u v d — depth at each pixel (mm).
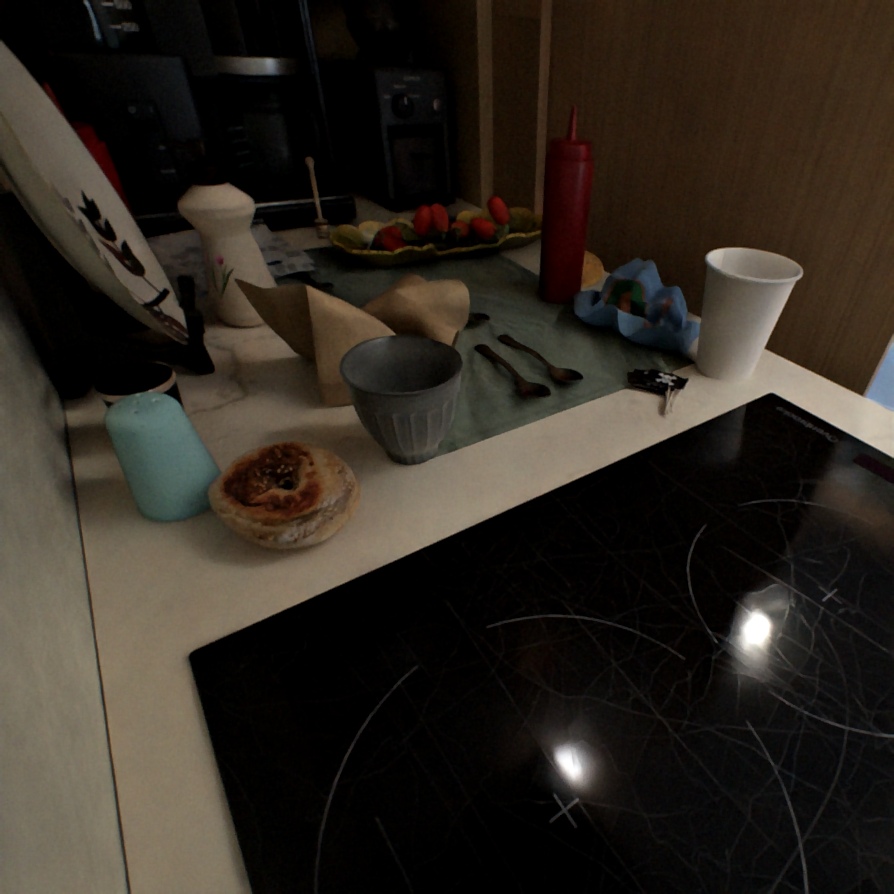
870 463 464
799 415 518
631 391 543
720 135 686
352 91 922
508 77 869
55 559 299
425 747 266
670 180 759
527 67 827
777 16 592
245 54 724
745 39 623
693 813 250
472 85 908
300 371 538
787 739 279
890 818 253
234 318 587
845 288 656
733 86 652
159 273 563
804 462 461
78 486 397
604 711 285
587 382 549
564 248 650
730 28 629
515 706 285
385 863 229
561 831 242
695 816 249
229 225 540
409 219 944
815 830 248
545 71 815
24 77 450
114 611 319
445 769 259
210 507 389
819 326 696
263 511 343
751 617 336
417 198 971
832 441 488
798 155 633
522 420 492
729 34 633
